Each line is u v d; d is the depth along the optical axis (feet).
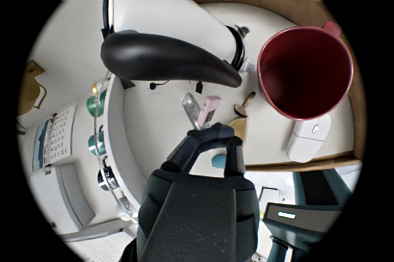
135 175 0.401
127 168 0.348
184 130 1.052
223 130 0.238
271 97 0.225
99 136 0.253
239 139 0.205
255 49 0.172
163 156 0.777
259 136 0.365
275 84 0.176
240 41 0.183
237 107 0.437
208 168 0.956
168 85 1.257
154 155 0.730
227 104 0.554
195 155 0.225
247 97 0.350
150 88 0.977
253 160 0.423
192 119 1.040
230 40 0.172
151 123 0.870
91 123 0.334
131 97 0.831
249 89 0.348
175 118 1.063
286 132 0.173
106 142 0.248
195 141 0.204
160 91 1.079
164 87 1.196
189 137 0.210
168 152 0.828
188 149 0.173
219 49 0.204
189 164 0.191
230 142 0.205
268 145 0.299
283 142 0.191
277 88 0.174
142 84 1.003
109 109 0.345
